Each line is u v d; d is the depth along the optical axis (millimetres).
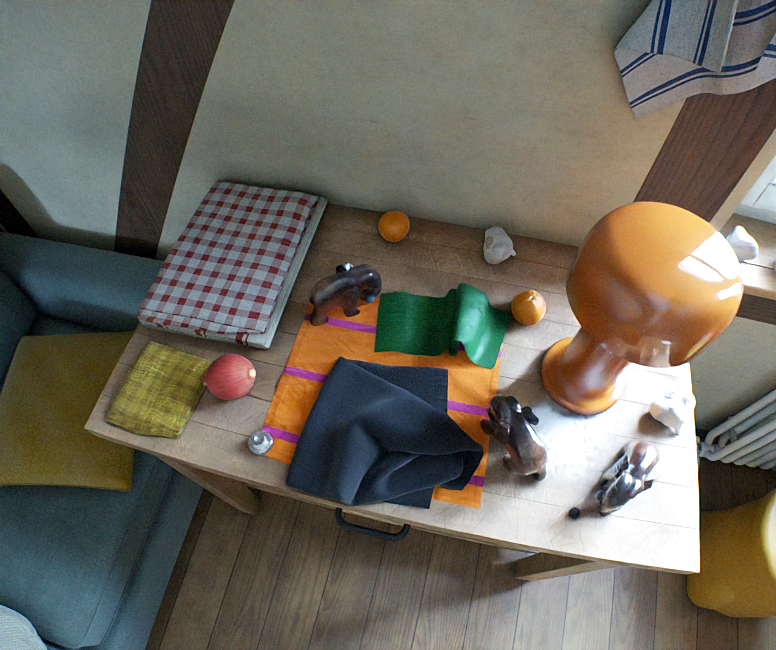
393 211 860
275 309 770
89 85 799
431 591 1280
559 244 885
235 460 669
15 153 1013
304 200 881
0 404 995
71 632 842
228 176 941
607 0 513
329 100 739
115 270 1142
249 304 763
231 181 951
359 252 875
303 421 701
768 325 919
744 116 579
